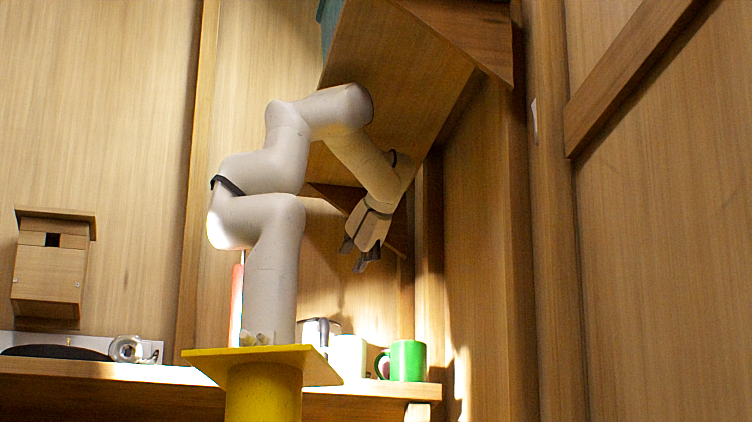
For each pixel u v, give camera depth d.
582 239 1.770
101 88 2.978
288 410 1.840
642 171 1.567
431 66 2.332
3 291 2.720
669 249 1.461
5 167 2.840
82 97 2.957
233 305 2.403
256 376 1.843
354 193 2.863
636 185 1.583
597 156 1.739
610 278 1.645
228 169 2.063
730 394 1.274
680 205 1.441
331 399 2.316
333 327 2.640
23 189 2.828
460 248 2.485
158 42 3.065
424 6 2.078
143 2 3.103
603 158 1.714
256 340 1.875
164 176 2.919
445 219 2.643
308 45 3.159
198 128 2.948
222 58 3.087
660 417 1.443
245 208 1.989
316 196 2.927
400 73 2.359
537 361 1.915
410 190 3.001
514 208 2.018
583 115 1.760
